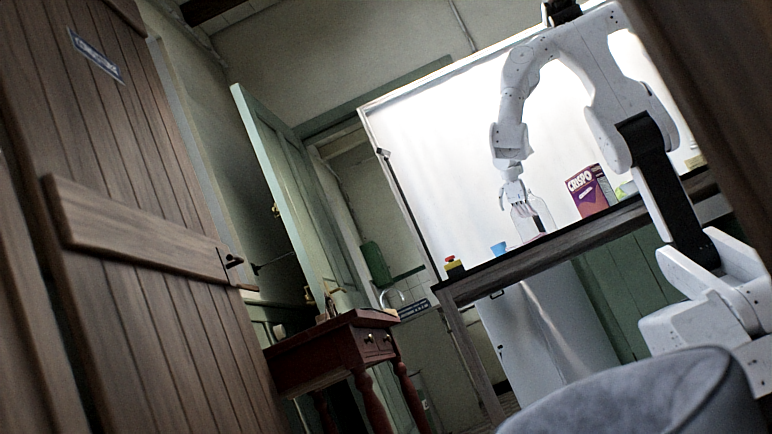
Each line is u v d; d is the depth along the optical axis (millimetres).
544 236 2604
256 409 1884
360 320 2317
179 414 1423
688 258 2266
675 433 869
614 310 3517
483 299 3578
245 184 3967
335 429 3033
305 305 4081
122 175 1678
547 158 3514
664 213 2368
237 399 1778
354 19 4613
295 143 4248
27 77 1414
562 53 2540
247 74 4668
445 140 3591
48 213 1262
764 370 1894
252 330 2157
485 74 3623
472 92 3623
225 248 2179
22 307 1067
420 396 4753
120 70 2003
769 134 819
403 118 3641
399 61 4518
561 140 3514
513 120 2462
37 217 1259
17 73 1379
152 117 2105
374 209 7936
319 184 4521
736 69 827
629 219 2586
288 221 3350
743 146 896
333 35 4618
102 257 1392
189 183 2181
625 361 3791
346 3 4640
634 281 3525
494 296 3529
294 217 3395
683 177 2577
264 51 4676
